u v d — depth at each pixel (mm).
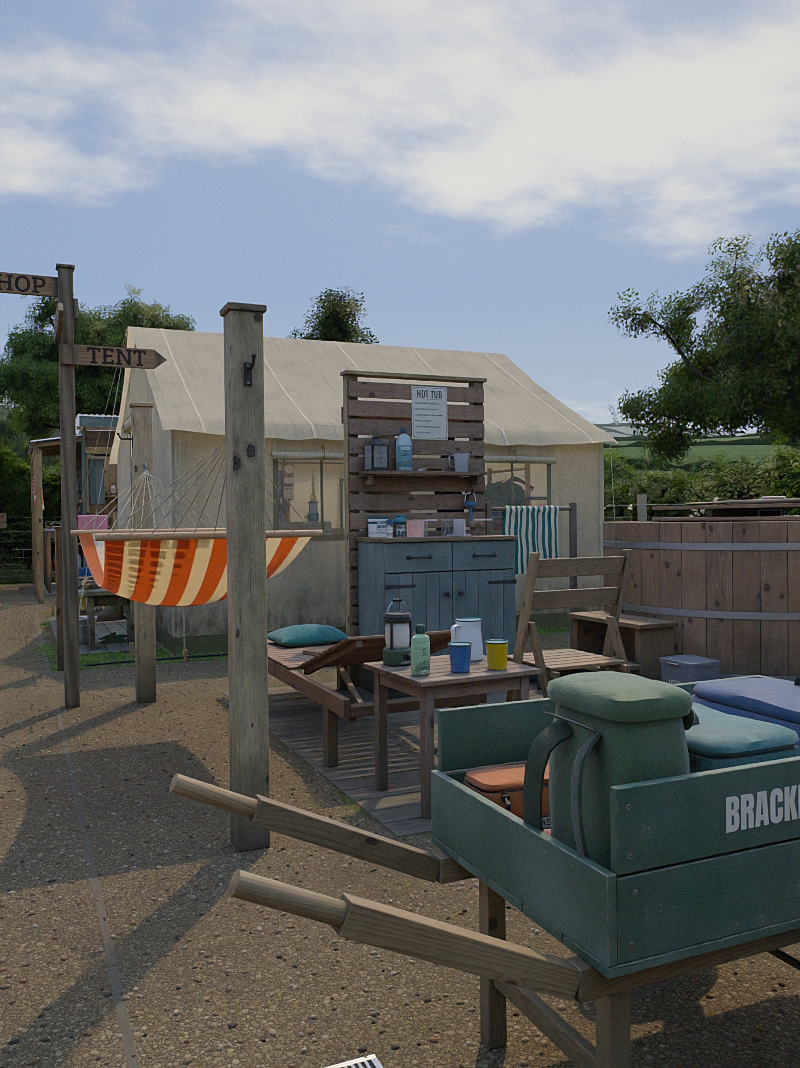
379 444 5091
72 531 4248
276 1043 1669
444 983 1877
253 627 2641
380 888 2362
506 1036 1653
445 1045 1656
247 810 1494
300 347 8475
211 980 1900
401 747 3793
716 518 5604
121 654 6438
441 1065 1596
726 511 5765
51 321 36542
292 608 6746
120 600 6931
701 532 4692
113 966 1964
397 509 5257
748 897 1302
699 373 34165
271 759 3645
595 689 1334
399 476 5261
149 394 7337
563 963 1231
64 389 4681
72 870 2509
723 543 4629
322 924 2156
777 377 31004
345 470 5188
